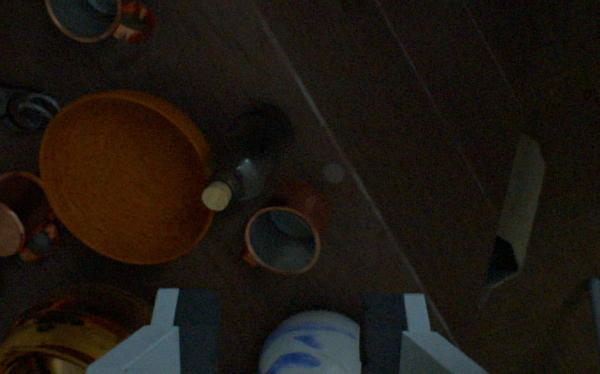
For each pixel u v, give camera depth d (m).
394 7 0.903
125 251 0.701
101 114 0.690
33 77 0.717
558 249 1.562
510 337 1.654
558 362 1.650
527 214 1.309
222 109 0.687
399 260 0.701
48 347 0.703
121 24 0.631
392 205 0.743
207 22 0.662
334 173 0.685
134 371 0.219
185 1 0.660
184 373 0.242
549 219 1.544
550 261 1.575
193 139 0.641
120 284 0.777
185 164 0.703
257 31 0.655
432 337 0.234
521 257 1.265
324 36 0.752
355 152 0.693
